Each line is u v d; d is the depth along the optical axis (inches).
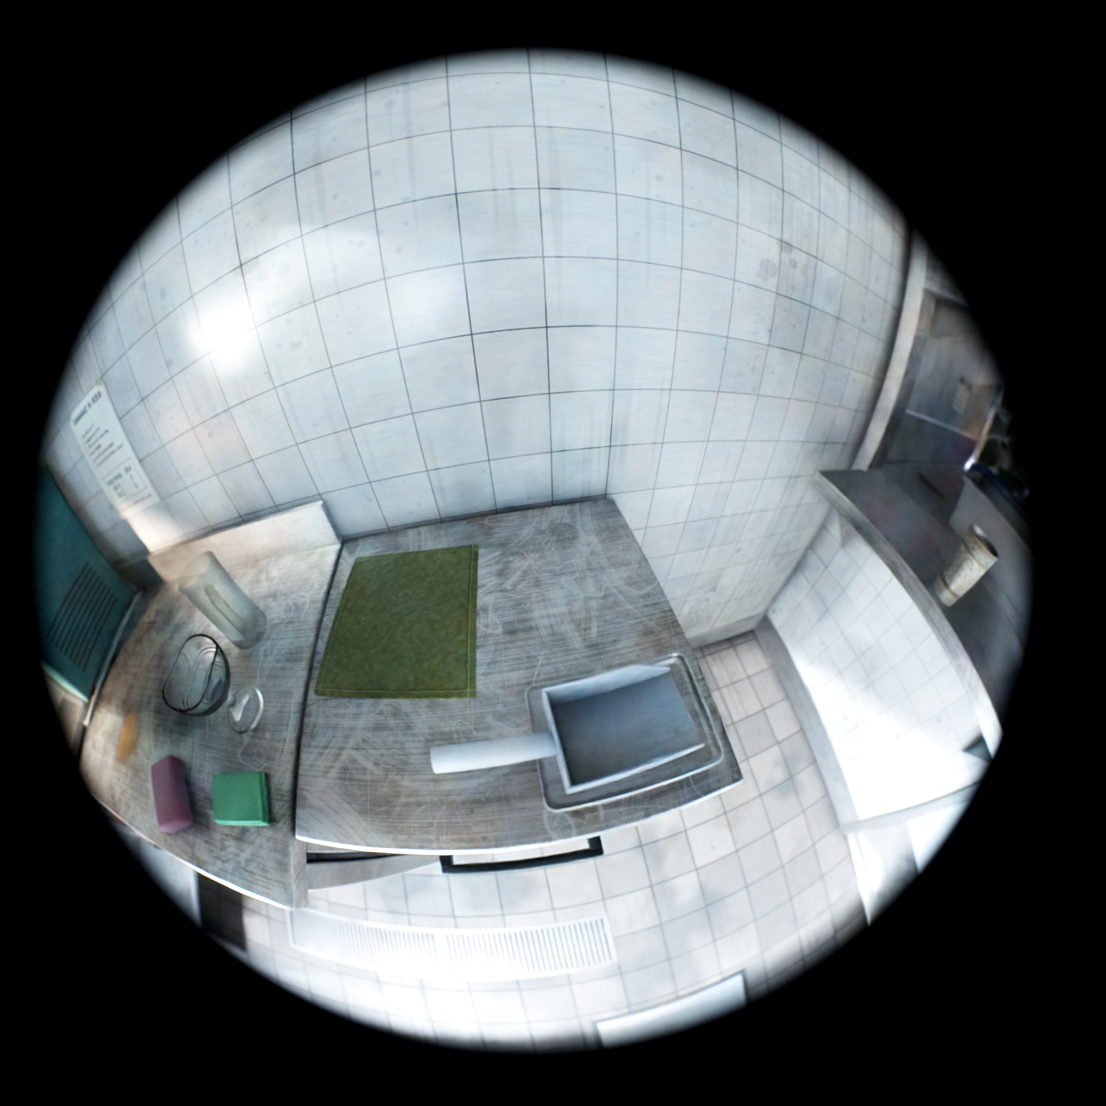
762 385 18.44
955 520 15.40
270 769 10.40
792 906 15.97
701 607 38.41
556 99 5.33
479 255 11.75
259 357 12.26
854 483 21.02
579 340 15.73
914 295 9.23
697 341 16.12
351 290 11.55
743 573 34.98
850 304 12.95
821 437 22.20
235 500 17.78
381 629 16.27
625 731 11.94
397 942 18.25
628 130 6.72
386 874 13.67
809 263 11.37
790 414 20.31
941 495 20.13
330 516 20.39
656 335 15.80
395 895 23.41
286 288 10.25
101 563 13.32
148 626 15.82
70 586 9.01
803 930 12.29
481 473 20.83
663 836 28.47
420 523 22.72
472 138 6.90
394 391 16.03
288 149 4.43
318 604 17.73
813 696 33.41
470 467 20.39
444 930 20.48
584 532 20.91
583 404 18.55
